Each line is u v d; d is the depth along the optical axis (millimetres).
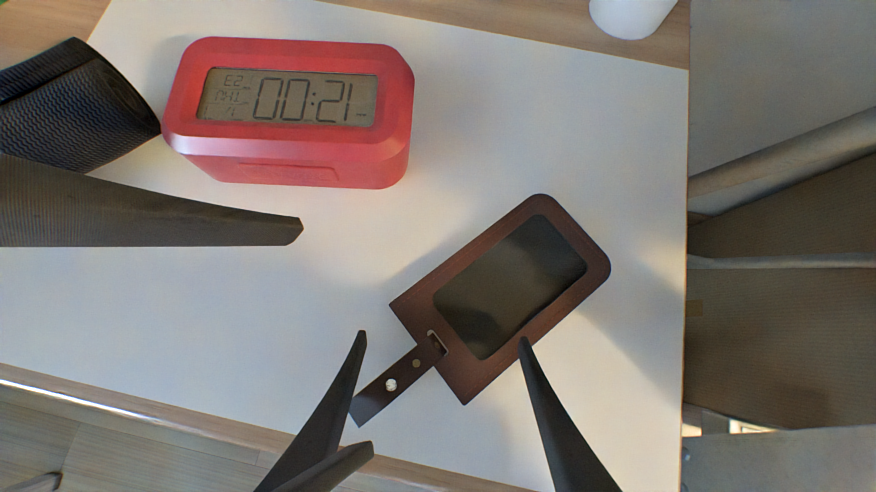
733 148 627
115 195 57
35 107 148
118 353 162
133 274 172
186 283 171
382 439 155
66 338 163
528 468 153
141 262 173
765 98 507
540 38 216
